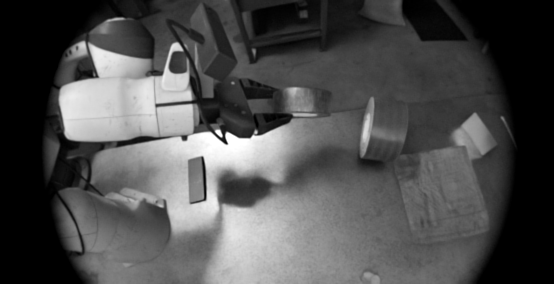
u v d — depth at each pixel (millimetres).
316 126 534
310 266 400
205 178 518
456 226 382
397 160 454
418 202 414
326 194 456
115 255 374
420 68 1663
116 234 344
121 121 237
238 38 2187
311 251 412
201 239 454
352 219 426
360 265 387
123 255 386
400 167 450
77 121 213
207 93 288
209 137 571
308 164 493
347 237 413
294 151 513
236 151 538
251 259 422
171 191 517
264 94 387
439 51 1719
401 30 1897
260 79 1867
